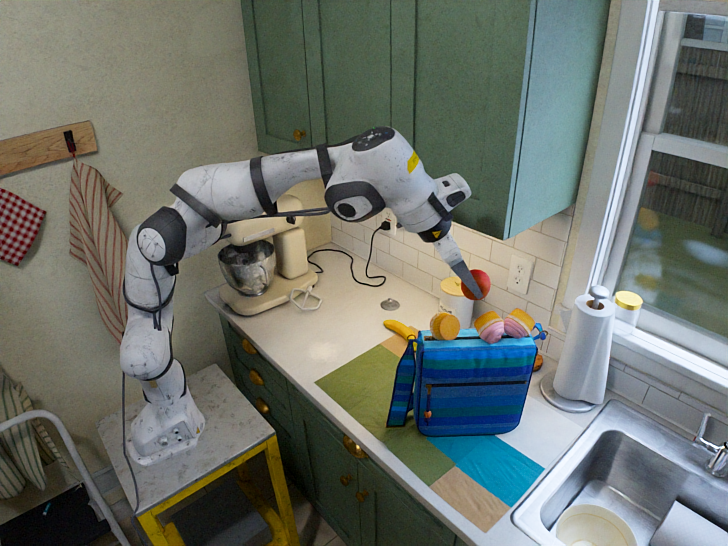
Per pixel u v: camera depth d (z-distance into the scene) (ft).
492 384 3.273
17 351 4.340
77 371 4.871
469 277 2.677
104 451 5.474
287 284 5.471
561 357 3.771
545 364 4.281
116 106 4.147
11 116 3.577
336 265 6.083
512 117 2.644
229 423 4.147
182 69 4.421
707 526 2.953
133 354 3.162
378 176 2.280
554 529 3.461
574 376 3.674
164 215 2.737
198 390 4.527
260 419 4.186
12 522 4.331
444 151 3.180
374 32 3.221
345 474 4.470
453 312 4.643
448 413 3.428
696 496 3.146
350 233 6.283
